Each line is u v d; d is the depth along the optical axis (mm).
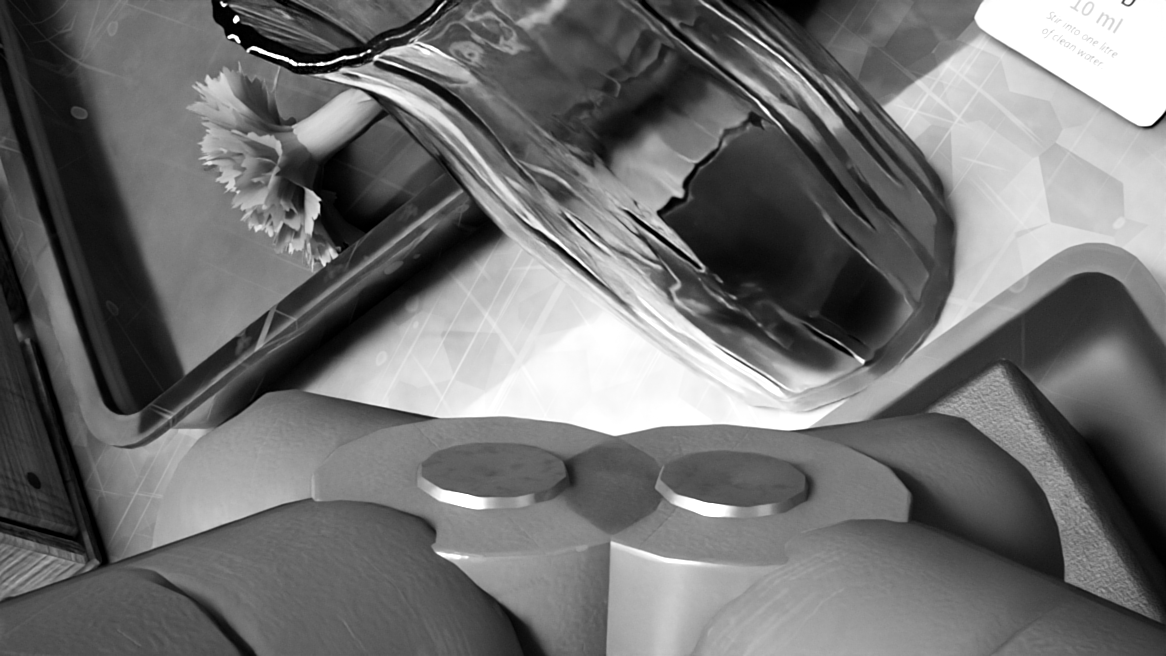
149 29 592
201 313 544
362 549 84
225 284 543
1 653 72
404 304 514
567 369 482
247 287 538
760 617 83
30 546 508
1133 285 382
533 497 91
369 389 511
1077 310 402
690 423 461
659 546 86
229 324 537
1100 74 429
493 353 495
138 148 578
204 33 579
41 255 534
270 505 98
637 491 93
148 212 567
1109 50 429
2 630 74
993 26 447
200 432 536
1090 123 431
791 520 90
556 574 86
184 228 558
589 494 92
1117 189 423
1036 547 99
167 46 585
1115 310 402
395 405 505
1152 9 425
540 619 86
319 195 509
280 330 481
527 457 96
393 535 85
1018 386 341
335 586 81
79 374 512
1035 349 408
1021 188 435
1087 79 431
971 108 448
